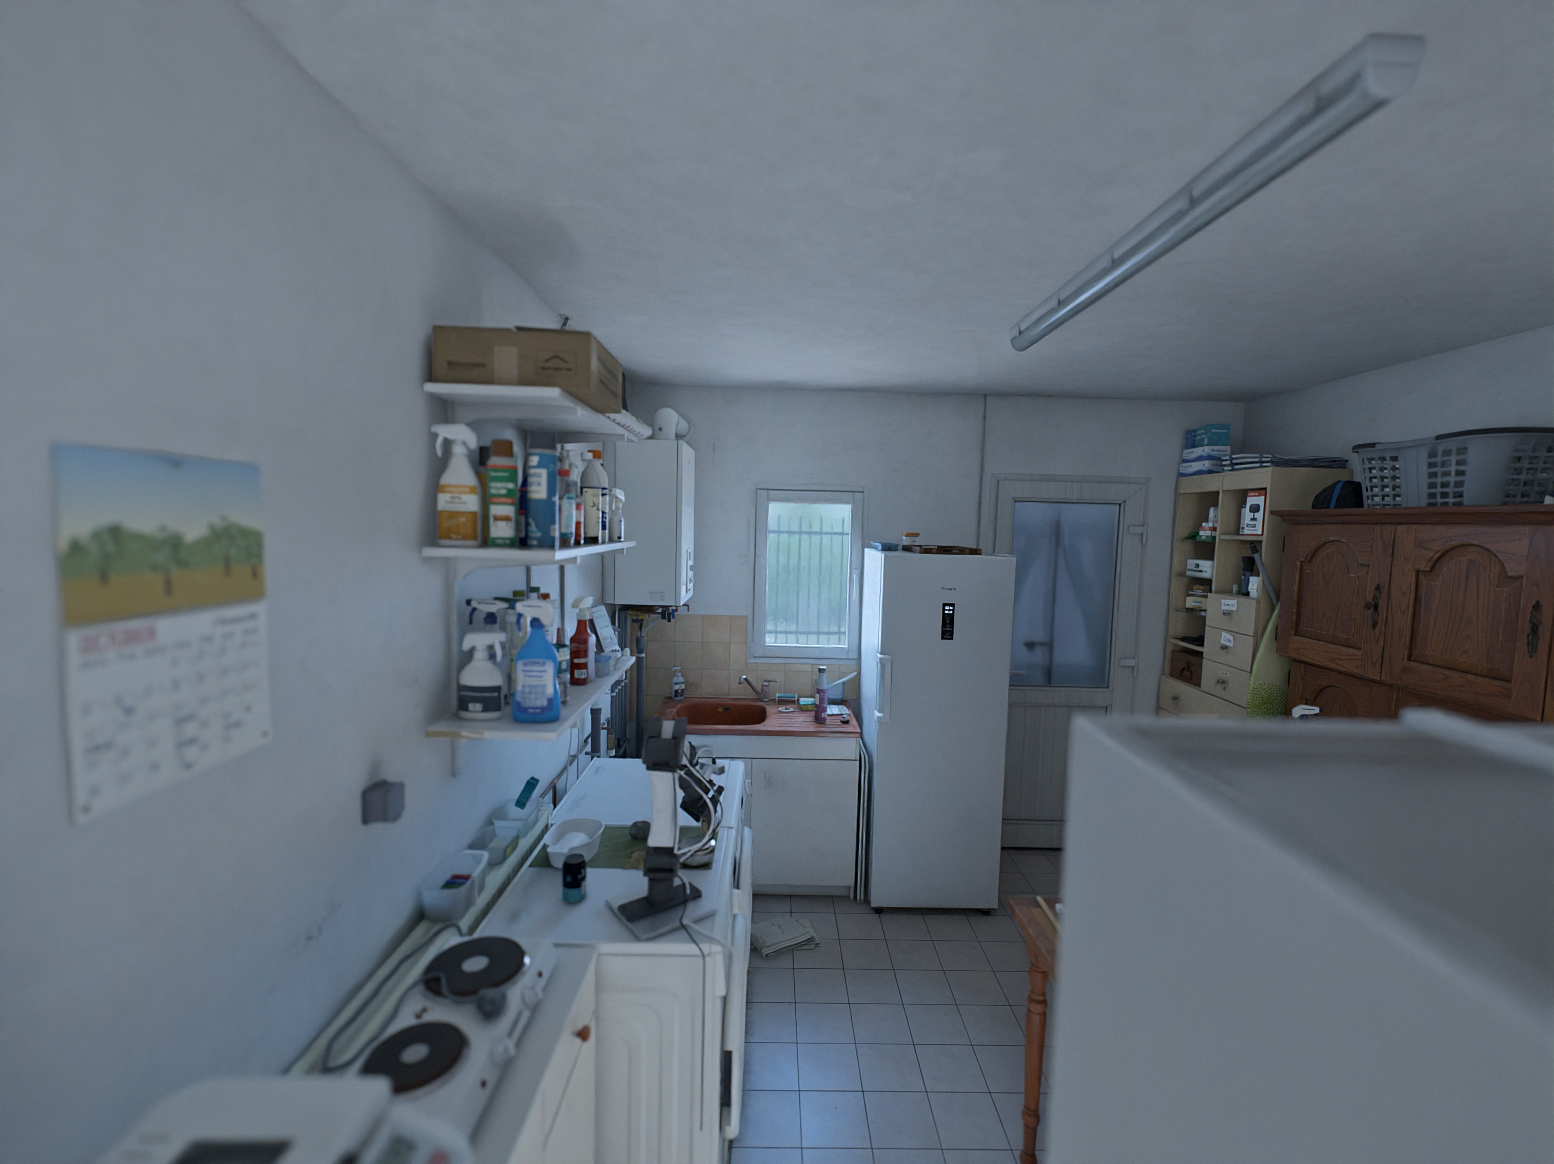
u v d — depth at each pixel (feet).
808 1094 7.278
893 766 10.414
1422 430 8.991
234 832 3.343
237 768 3.350
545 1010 4.420
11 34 2.314
